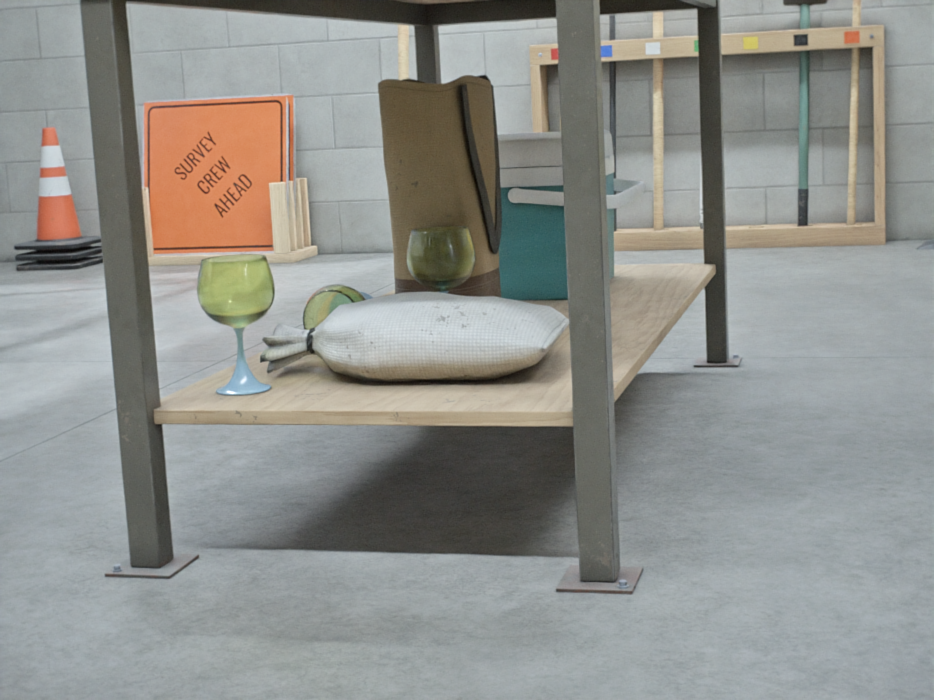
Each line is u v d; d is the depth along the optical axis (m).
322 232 6.078
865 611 1.808
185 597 1.988
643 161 5.717
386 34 5.879
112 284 2.042
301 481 2.550
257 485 2.539
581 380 1.905
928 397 2.936
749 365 3.346
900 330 3.683
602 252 1.873
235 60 6.047
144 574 2.077
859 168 5.529
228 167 5.940
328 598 1.954
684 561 2.028
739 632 1.761
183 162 5.989
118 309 2.046
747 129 5.604
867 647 1.696
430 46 3.408
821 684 1.601
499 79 5.800
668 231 5.603
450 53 5.829
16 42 6.268
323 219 6.068
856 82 5.403
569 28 1.836
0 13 6.264
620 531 2.176
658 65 5.557
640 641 1.750
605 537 1.931
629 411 2.951
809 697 1.570
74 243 6.005
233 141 5.937
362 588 1.987
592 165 1.856
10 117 6.332
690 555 2.052
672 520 2.216
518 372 2.210
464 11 3.376
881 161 5.376
